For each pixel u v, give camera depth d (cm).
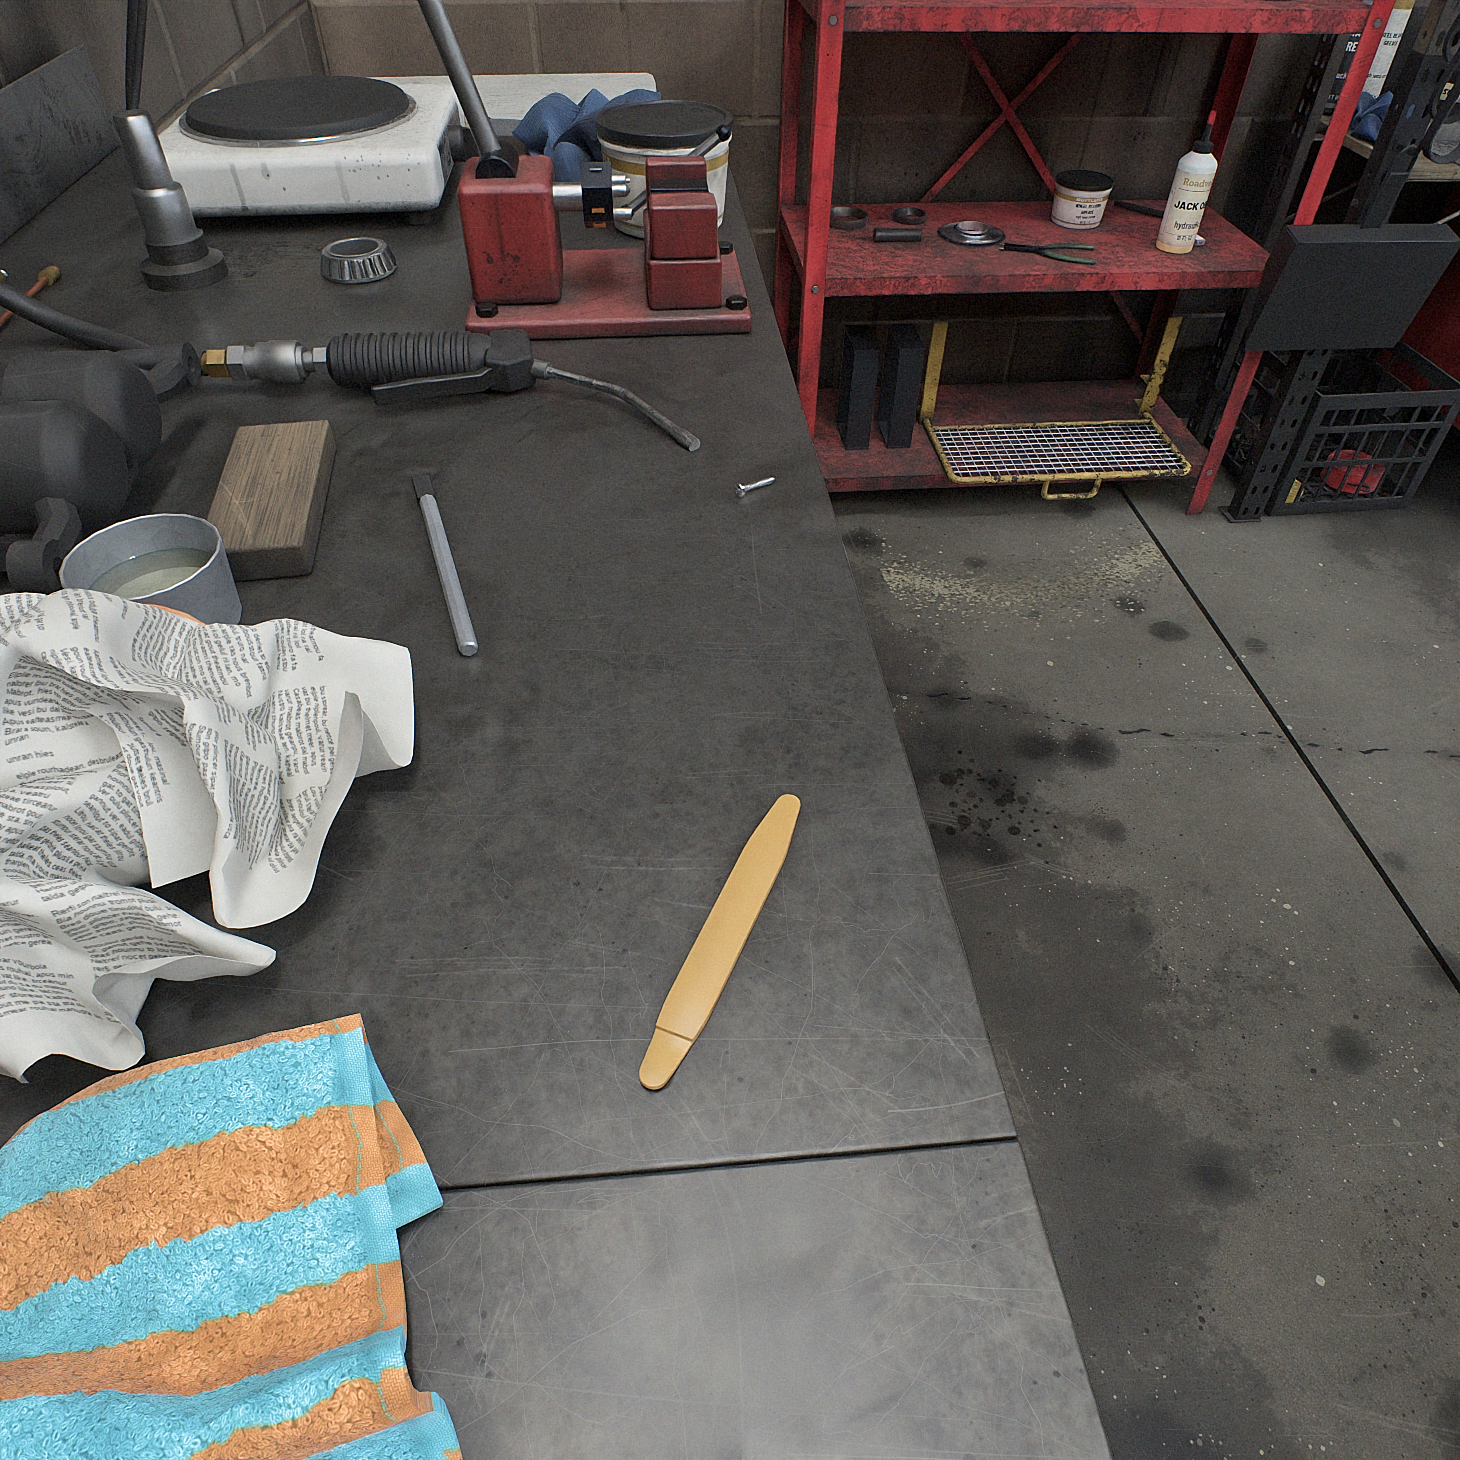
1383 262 173.2
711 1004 32.4
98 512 47.2
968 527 213.3
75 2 98.7
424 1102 30.3
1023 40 189.0
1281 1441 98.3
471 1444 24.2
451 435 59.2
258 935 34.5
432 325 70.2
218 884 32.1
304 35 171.4
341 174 80.2
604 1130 29.8
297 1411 21.6
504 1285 26.7
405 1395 22.1
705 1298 26.6
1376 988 135.0
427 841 37.5
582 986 33.2
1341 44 175.5
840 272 178.0
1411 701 175.9
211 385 63.6
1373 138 177.5
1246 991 134.6
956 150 201.6
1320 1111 122.7
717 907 35.1
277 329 69.6
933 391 215.2
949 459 210.0
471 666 44.5
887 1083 30.9
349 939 34.4
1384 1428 99.1
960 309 224.7
